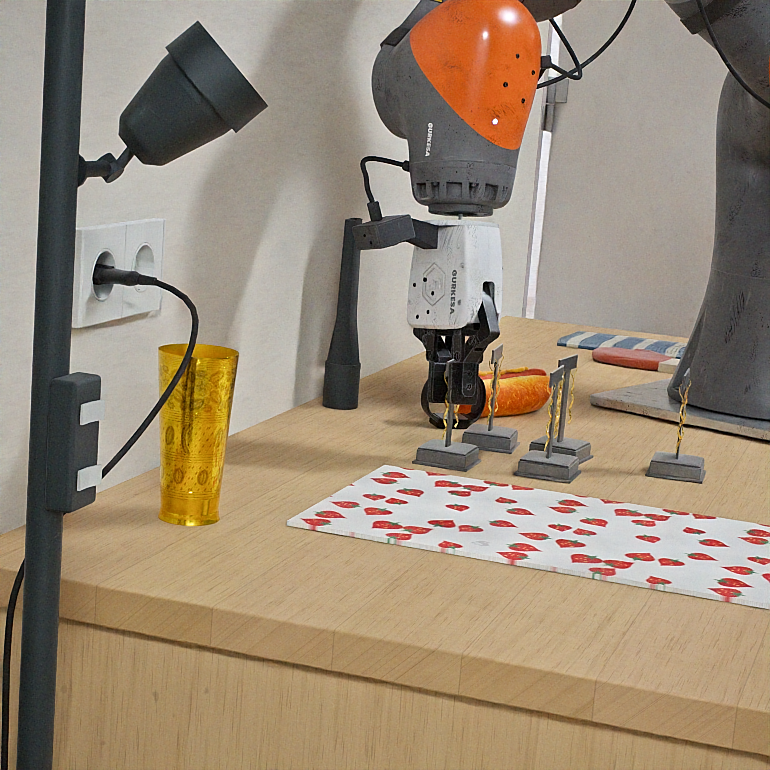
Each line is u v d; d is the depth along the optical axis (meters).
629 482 1.630
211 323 1.624
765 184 1.971
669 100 2.738
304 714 1.163
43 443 1.001
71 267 0.988
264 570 1.255
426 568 1.293
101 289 1.398
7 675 1.209
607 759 1.097
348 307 1.847
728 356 1.944
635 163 2.771
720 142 1.998
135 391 1.487
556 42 4.472
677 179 2.753
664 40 2.726
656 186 2.766
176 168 1.506
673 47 2.723
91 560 1.246
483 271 1.584
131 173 1.425
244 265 1.682
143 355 1.493
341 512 1.418
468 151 1.574
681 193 2.755
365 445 1.699
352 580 1.247
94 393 1.004
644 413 1.956
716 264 1.985
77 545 1.280
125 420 1.476
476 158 1.576
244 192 1.658
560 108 2.797
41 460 1.003
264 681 1.170
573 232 2.822
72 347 1.367
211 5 1.530
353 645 1.132
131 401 1.482
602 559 1.339
